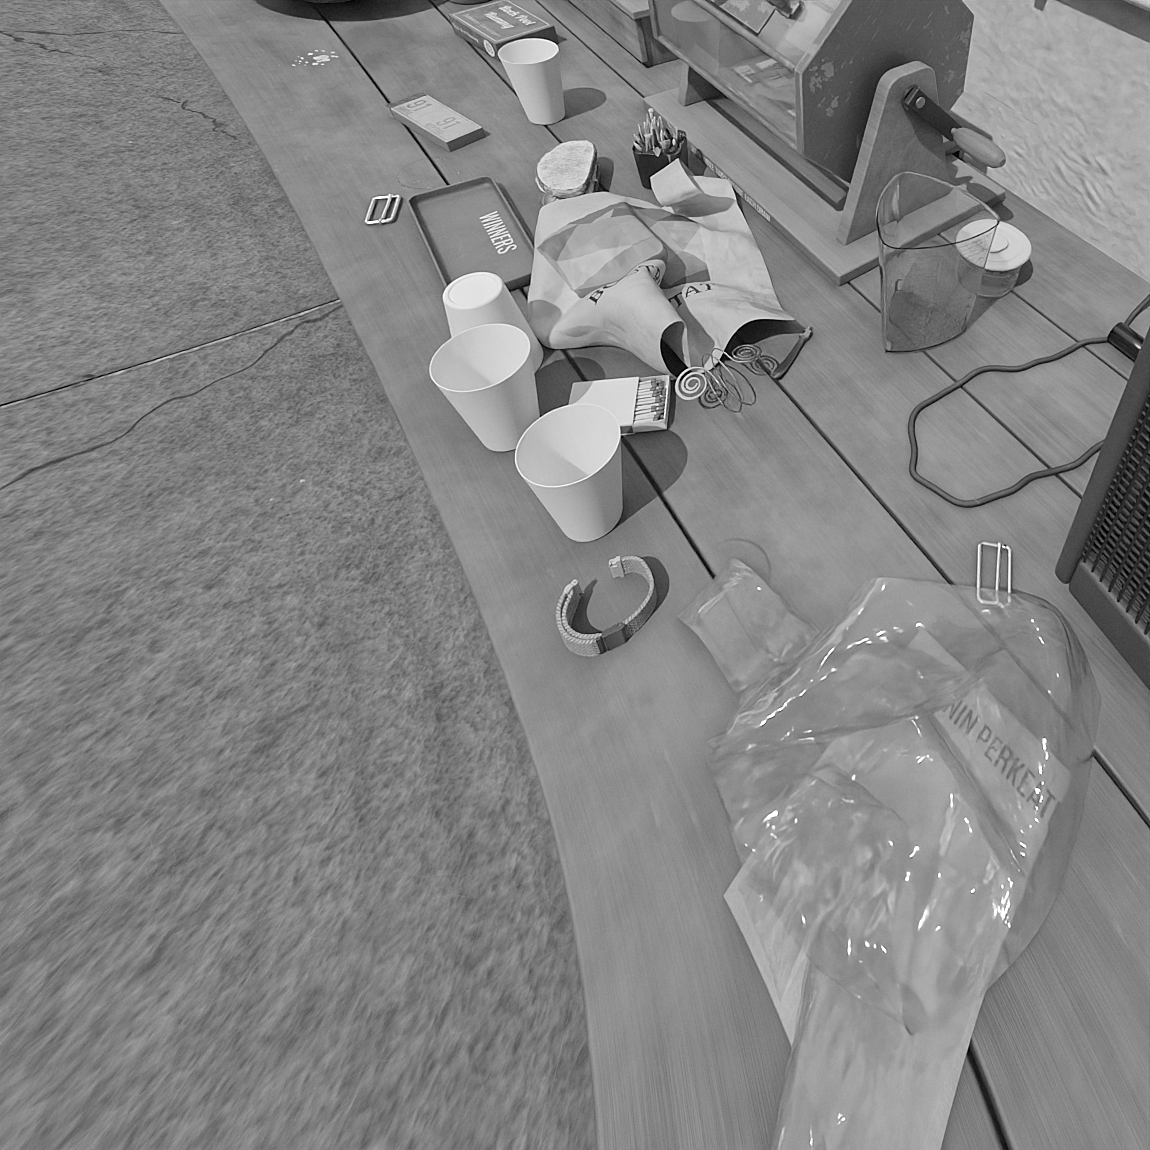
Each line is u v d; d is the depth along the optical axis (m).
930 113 0.832
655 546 0.623
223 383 1.613
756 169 0.988
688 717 0.537
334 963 1.057
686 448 0.691
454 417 0.705
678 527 0.636
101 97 2.314
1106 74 0.916
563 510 0.578
